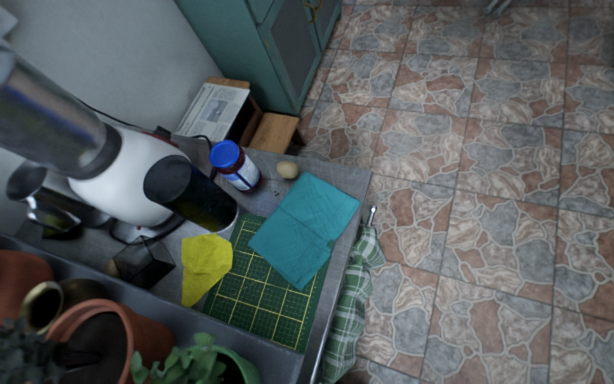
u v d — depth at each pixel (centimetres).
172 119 134.0
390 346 122.8
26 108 47.6
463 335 119.0
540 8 173.6
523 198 134.5
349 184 71.6
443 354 117.9
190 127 134.2
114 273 71.1
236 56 140.3
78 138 55.5
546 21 169.2
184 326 48.7
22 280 49.6
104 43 101.6
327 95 181.7
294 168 72.3
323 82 186.4
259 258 68.8
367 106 172.2
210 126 131.9
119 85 109.1
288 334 61.0
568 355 109.7
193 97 142.6
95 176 62.2
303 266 65.0
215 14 121.1
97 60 100.6
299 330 60.9
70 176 61.3
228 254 70.5
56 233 80.8
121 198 65.4
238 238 71.9
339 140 167.2
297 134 160.4
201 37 135.9
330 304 61.9
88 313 41.7
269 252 67.3
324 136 170.4
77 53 94.8
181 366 32.5
